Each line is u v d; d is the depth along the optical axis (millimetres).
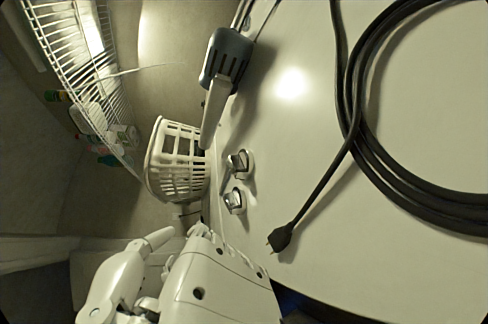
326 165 83
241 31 299
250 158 186
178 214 1025
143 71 503
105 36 270
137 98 633
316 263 76
